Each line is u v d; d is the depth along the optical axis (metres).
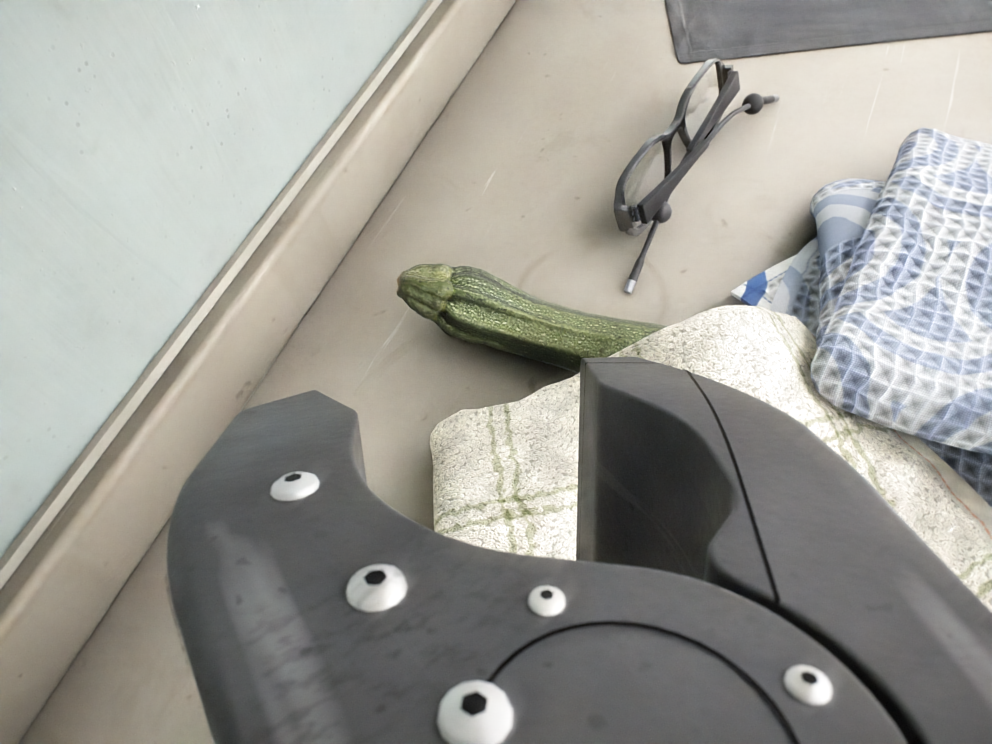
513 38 0.433
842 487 0.081
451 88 0.403
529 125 0.389
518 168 0.373
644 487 0.114
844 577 0.068
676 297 0.316
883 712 0.054
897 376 0.215
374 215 0.368
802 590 0.066
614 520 0.126
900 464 0.226
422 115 0.382
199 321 0.284
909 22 0.392
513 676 0.058
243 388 0.308
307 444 0.101
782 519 0.076
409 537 0.076
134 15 0.224
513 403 0.271
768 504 0.079
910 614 0.063
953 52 0.376
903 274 0.248
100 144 0.227
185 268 0.277
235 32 0.265
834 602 0.065
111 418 0.261
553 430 0.253
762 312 0.244
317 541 0.076
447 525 0.237
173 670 0.258
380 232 0.361
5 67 0.193
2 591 0.235
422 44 0.367
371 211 0.362
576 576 0.069
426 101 0.381
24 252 0.214
